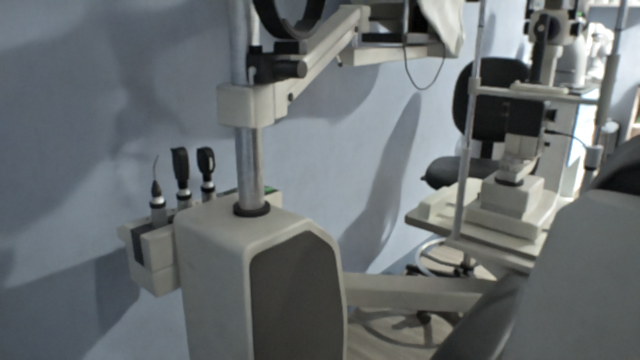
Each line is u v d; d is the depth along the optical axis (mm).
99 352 1049
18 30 778
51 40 823
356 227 1828
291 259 788
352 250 1845
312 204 1565
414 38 1328
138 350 1136
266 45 1237
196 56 1074
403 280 1056
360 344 1749
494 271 1048
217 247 742
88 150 925
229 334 790
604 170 388
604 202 336
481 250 967
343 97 1562
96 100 915
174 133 1076
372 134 1762
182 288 868
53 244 912
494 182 1006
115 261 1031
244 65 722
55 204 898
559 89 806
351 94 1595
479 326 697
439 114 2193
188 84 1075
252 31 710
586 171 793
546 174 2507
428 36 1400
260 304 750
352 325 1861
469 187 1315
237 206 823
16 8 768
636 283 332
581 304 370
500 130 1922
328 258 878
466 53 2281
